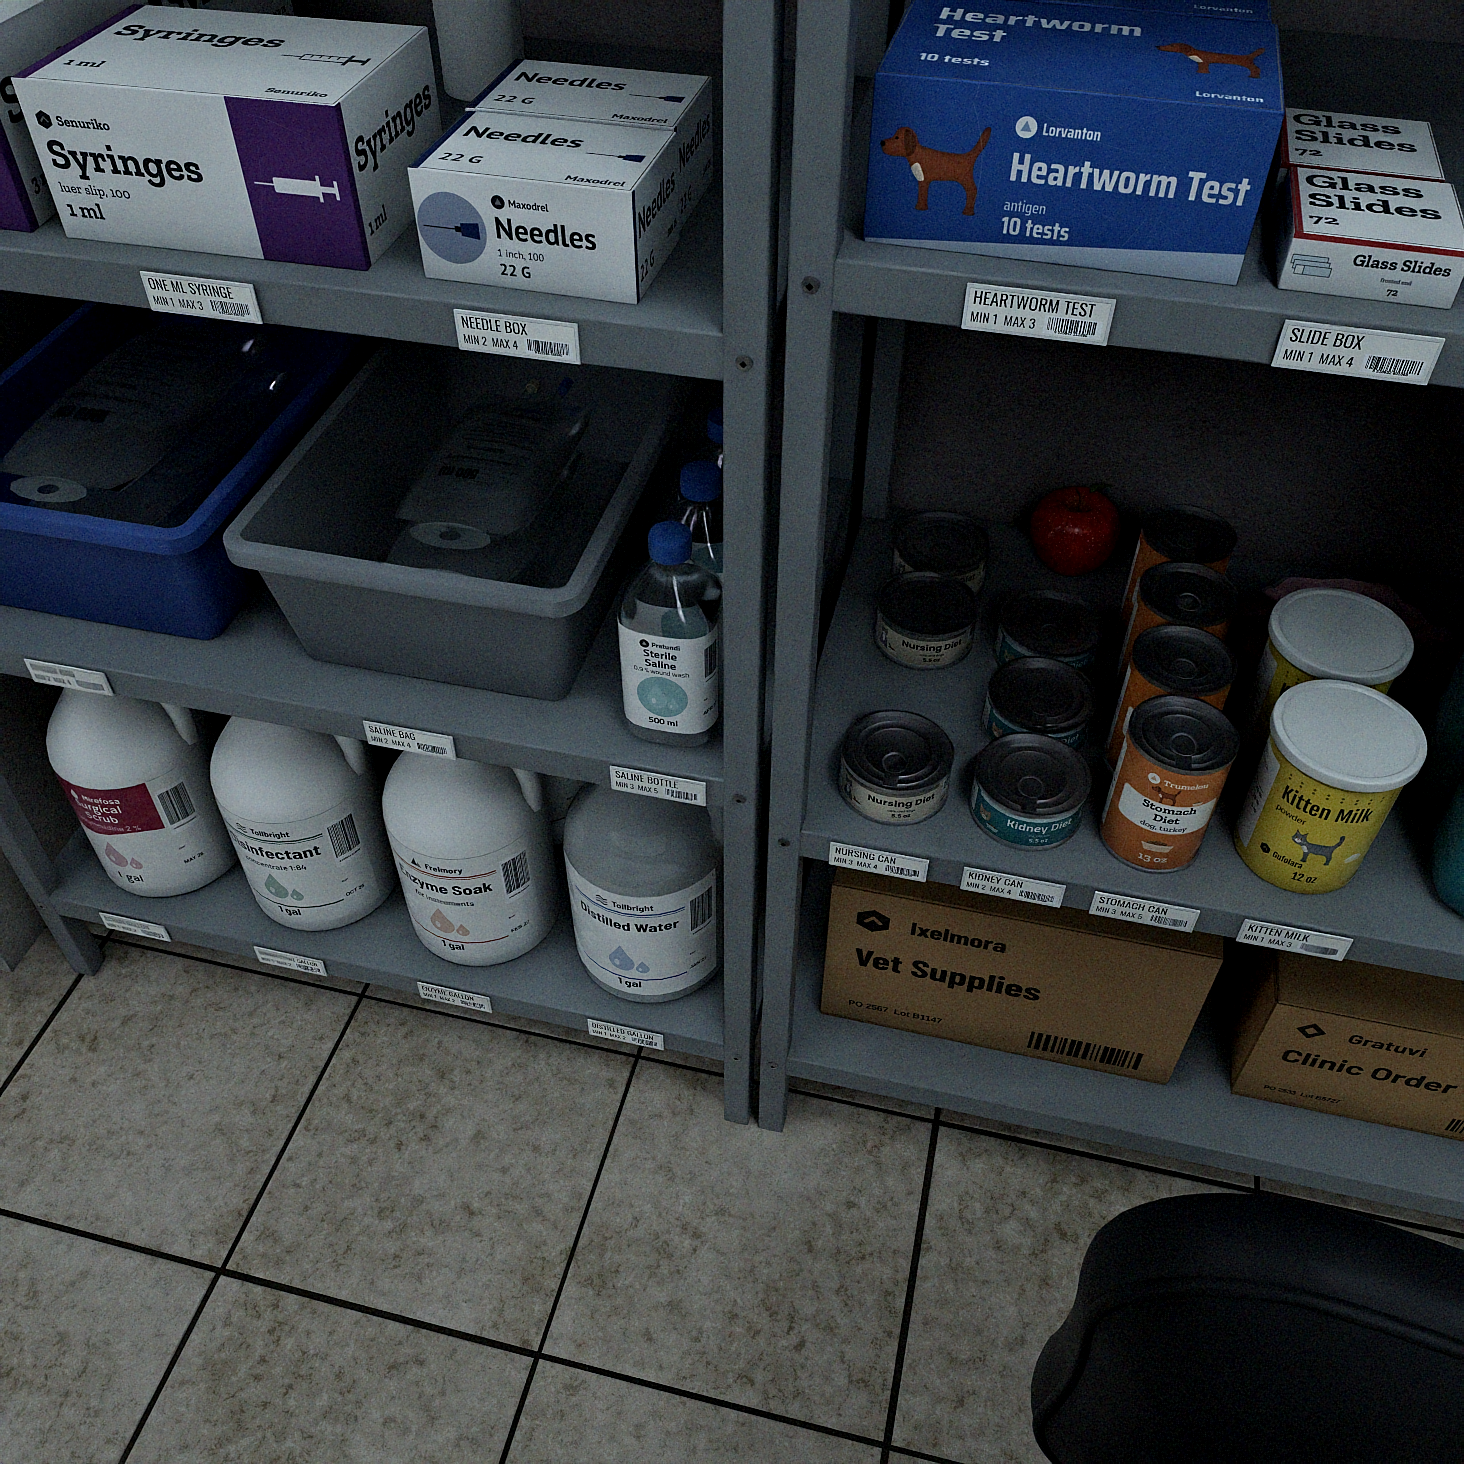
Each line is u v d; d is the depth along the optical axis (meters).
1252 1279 0.420
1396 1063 1.123
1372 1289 0.409
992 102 0.639
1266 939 0.964
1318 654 0.965
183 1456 1.128
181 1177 1.304
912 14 0.702
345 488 1.122
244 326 1.293
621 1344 1.193
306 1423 1.147
